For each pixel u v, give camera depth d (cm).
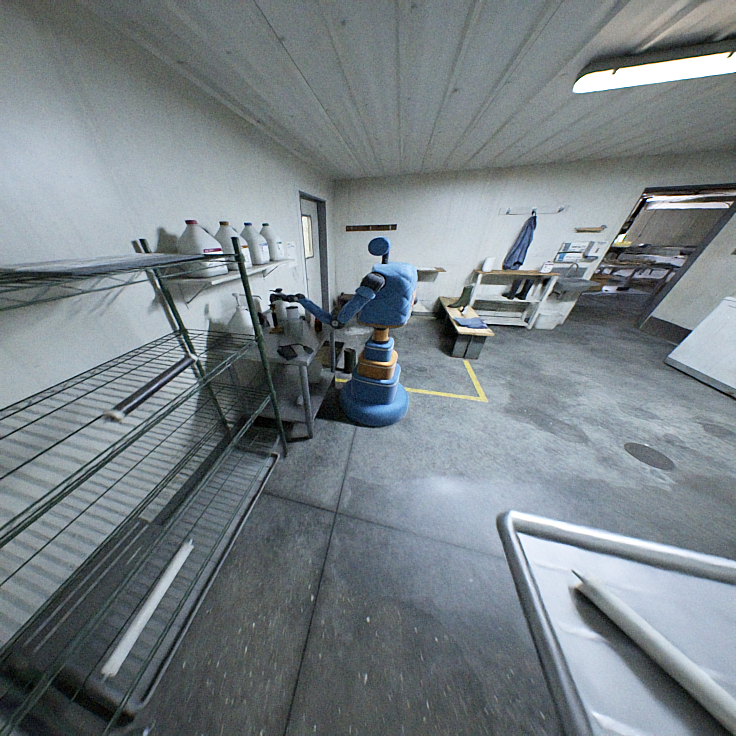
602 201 270.6
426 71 105.5
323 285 364.0
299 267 249.7
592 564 47.0
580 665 36.3
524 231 293.7
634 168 250.7
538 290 330.5
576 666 36.2
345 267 389.0
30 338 68.1
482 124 160.8
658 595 42.8
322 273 353.4
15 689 43.6
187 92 104.5
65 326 75.1
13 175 61.5
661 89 124.1
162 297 105.5
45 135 65.9
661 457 149.3
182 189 108.2
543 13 76.9
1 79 57.8
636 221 772.3
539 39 88.9
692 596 42.7
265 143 164.5
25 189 63.7
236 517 123.0
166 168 99.8
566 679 34.2
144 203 93.2
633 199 263.2
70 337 76.7
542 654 36.6
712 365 211.2
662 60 94.7
